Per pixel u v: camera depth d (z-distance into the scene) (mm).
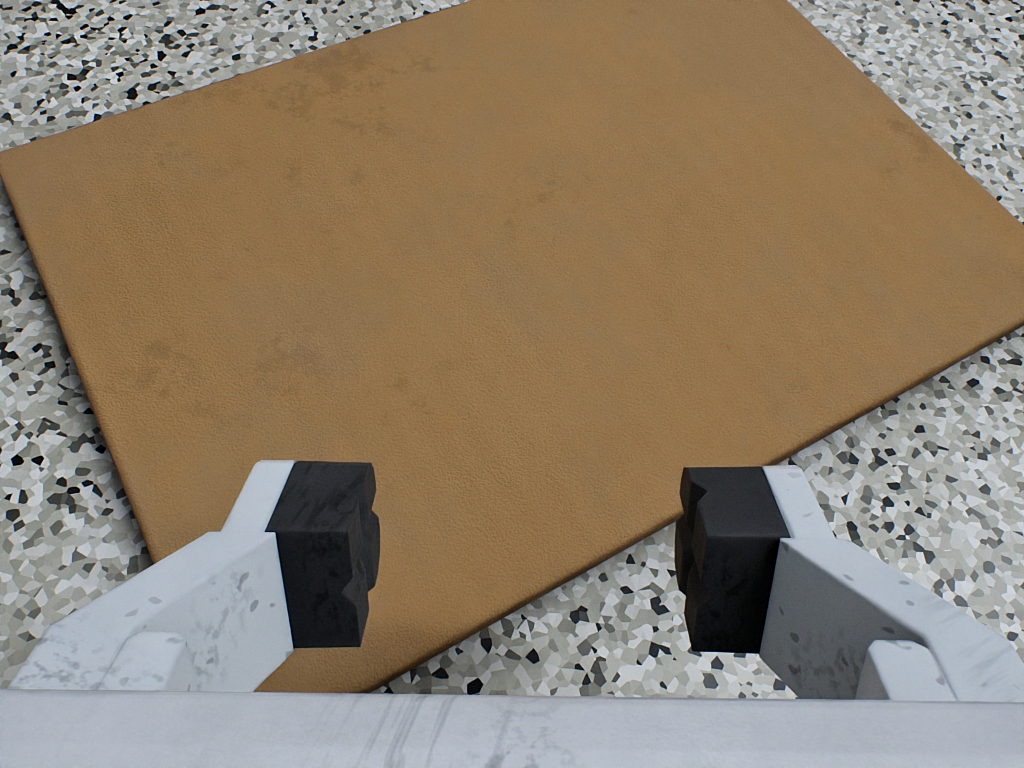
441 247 211
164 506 175
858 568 94
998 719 66
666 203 222
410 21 250
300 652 163
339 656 163
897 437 202
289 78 236
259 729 65
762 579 102
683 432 190
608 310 205
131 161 218
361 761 62
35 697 68
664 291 208
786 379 198
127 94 239
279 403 188
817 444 199
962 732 65
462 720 66
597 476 184
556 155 228
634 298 207
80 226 207
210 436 183
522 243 213
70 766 62
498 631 174
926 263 218
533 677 171
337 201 216
